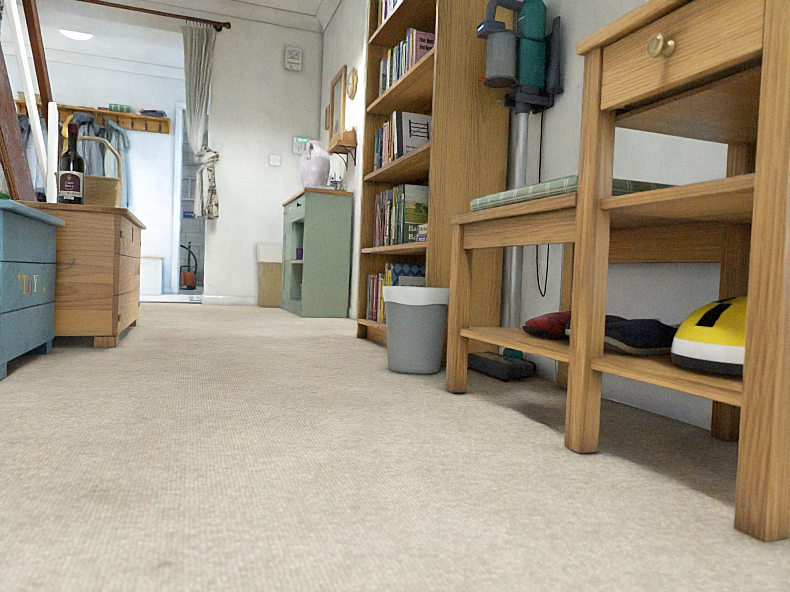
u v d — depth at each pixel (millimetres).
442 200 1807
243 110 4587
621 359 925
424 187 2180
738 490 658
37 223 1580
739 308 786
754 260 647
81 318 1909
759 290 641
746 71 707
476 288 1861
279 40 4661
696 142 1192
